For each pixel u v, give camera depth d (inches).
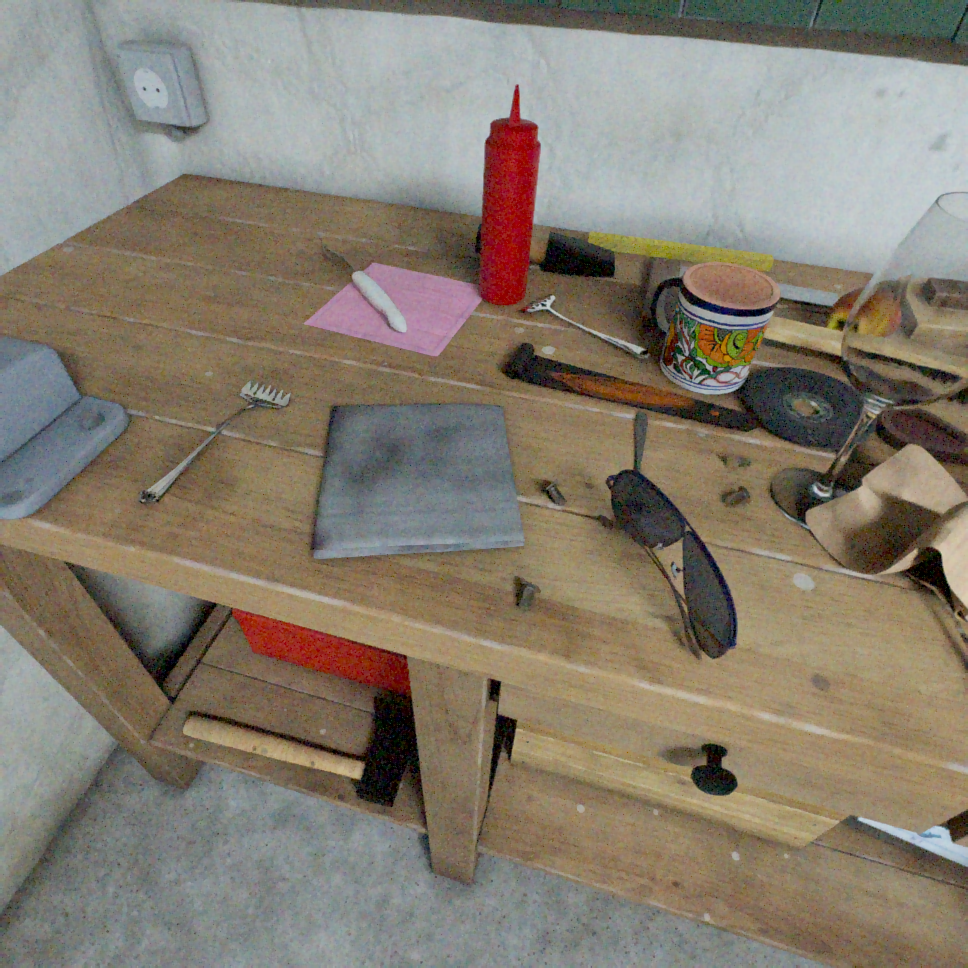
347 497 18.14
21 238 31.06
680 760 20.47
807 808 31.54
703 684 14.69
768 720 14.24
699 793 33.80
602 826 35.90
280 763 37.82
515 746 36.19
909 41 24.68
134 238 30.52
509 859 34.87
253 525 17.72
